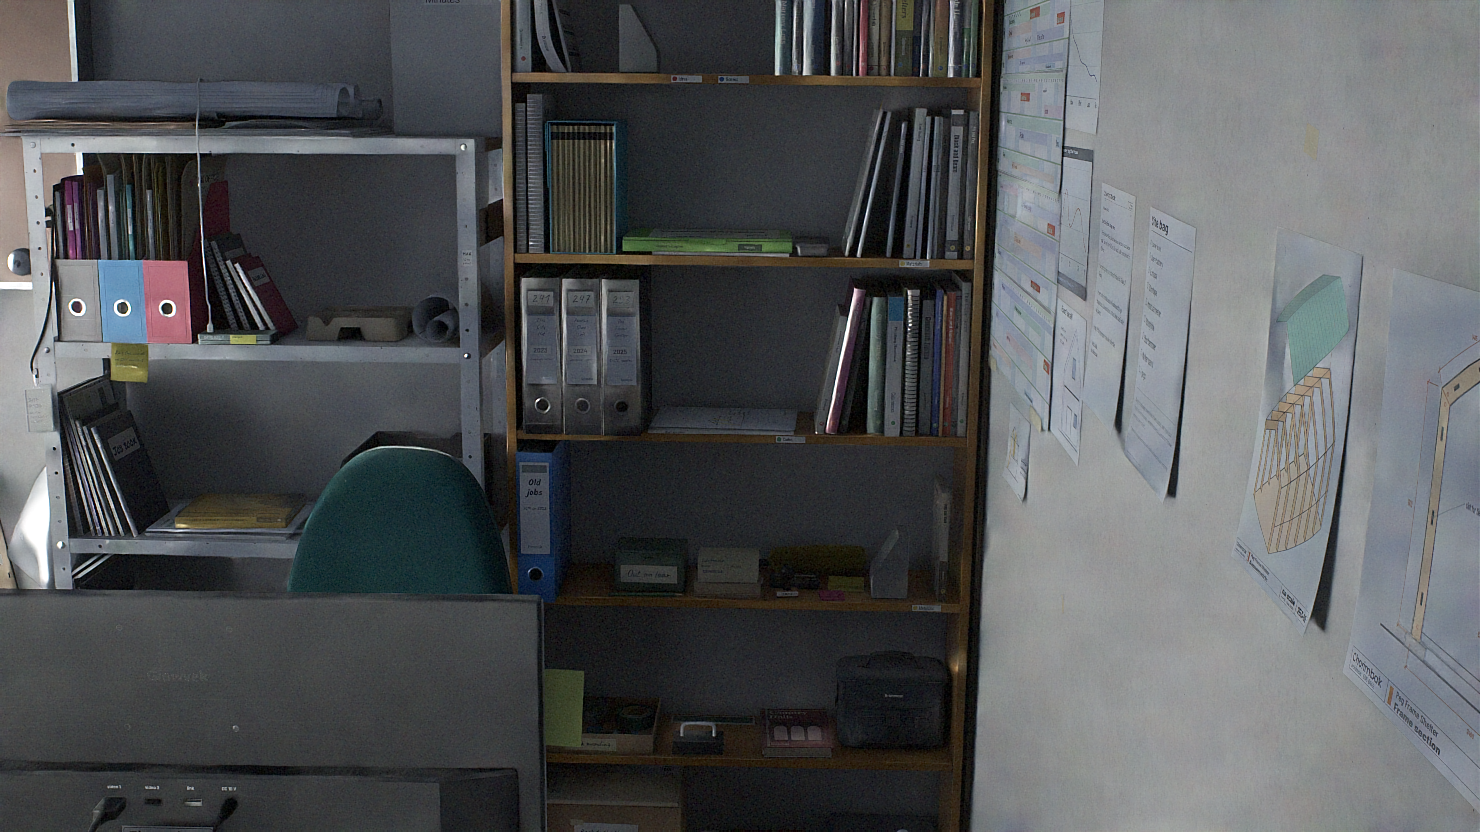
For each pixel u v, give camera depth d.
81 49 3.334
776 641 3.609
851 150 3.385
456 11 3.138
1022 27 2.838
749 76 3.109
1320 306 1.243
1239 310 1.473
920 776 3.665
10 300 3.507
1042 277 2.586
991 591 3.158
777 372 3.486
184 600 1.405
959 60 3.093
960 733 3.365
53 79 3.326
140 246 3.135
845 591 3.389
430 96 3.185
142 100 3.099
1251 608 1.418
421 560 2.810
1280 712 1.328
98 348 3.155
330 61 3.380
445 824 1.425
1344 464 1.189
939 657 3.605
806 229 3.421
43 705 1.424
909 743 3.439
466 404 3.152
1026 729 2.682
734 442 3.257
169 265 3.124
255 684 1.422
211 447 3.560
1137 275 1.904
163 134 3.032
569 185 3.172
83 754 1.434
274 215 3.450
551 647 3.629
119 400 3.523
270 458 3.561
